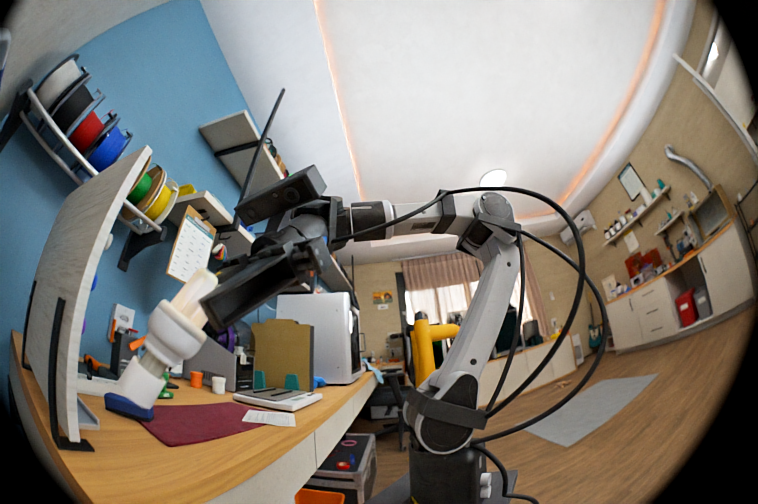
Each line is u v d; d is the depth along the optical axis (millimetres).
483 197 312
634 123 1378
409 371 1890
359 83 1567
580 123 1751
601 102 1475
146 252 599
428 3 1070
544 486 363
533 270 3250
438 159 2259
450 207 319
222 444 183
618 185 2085
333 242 288
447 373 213
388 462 1105
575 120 1731
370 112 1788
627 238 1953
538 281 3226
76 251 113
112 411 121
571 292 2959
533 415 1264
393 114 1811
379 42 1308
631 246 1869
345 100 1682
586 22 891
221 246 752
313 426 369
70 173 275
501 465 116
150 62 568
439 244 3468
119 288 454
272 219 252
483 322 235
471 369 205
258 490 149
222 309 142
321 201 320
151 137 641
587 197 2615
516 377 2115
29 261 150
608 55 1042
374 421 2179
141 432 120
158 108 661
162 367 97
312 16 992
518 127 1890
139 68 520
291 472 236
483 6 1037
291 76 1294
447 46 1317
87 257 105
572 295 2926
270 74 1261
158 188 510
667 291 941
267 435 255
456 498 106
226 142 1026
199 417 250
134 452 75
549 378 1968
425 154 2198
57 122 185
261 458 186
